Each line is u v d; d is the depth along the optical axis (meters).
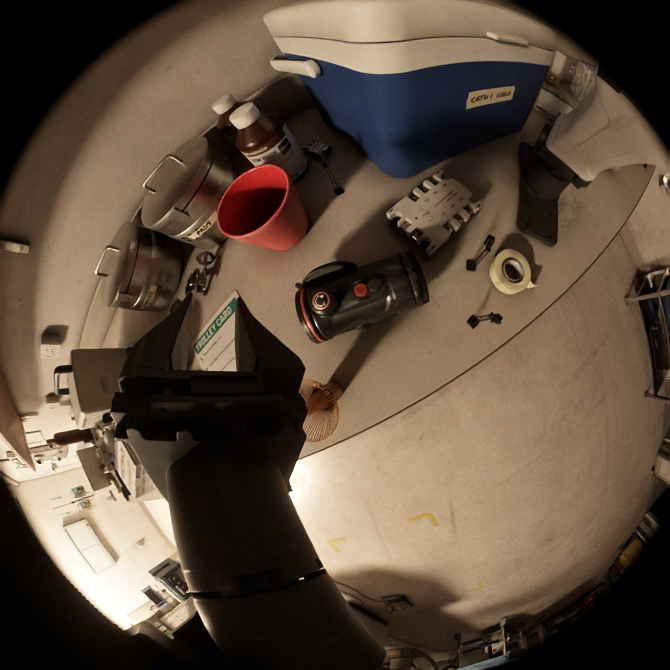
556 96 0.125
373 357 0.288
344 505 1.201
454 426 1.069
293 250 0.320
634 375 0.679
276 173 0.236
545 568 0.679
